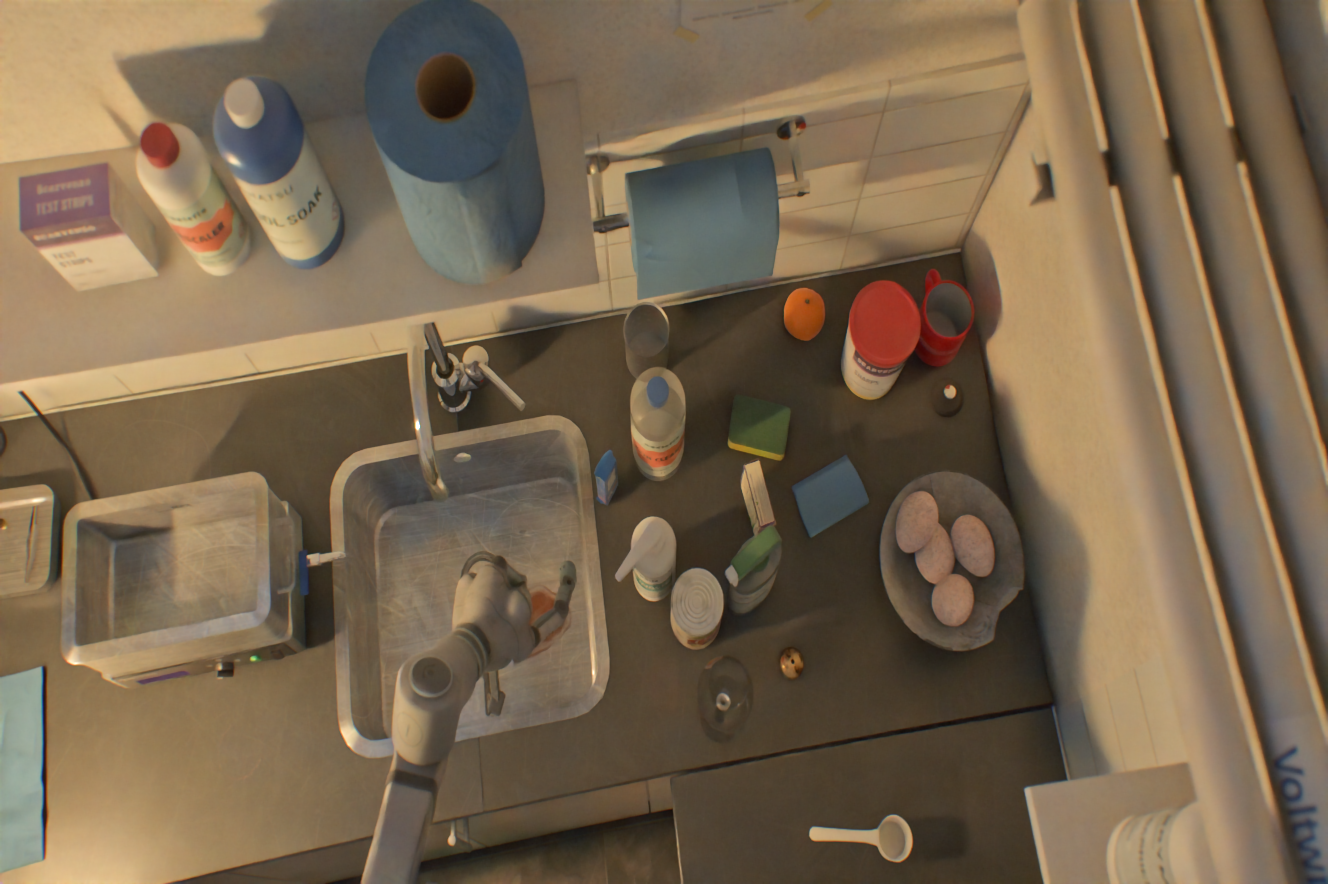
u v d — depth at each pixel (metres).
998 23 1.514
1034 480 1.805
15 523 1.892
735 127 1.581
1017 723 1.796
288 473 1.909
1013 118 1.690
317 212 1.313
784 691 1.811
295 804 1.776
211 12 1.265
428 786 1.418
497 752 1.791
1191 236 1.279
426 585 2.038
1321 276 1.020
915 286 1.983
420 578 2.042
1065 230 1.056
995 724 1.796
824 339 1.960
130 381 1.906
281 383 1.949
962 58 1.563
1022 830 1.757
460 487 2.052
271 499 1.721
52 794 1.787
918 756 1.785
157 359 1.359
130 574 1.768
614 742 1.793
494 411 1.933
